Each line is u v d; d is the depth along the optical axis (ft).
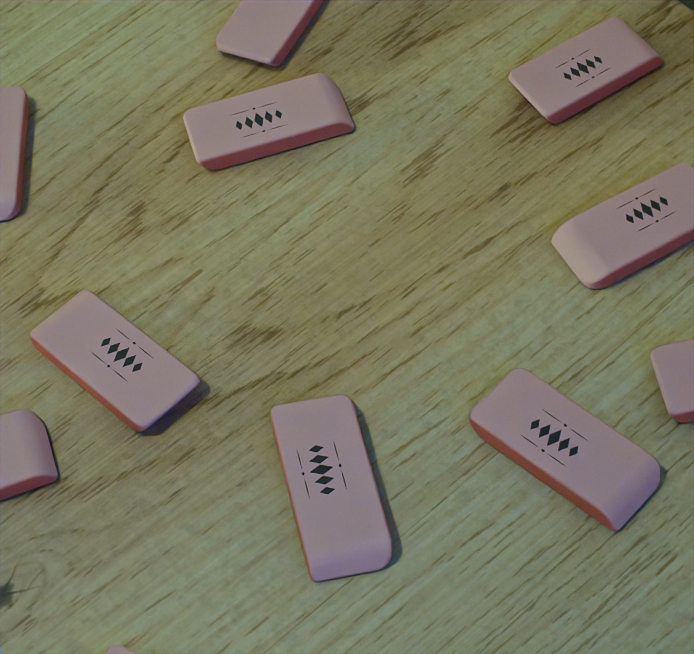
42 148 1.696
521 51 1.751
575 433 1.434
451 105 1.707
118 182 1.663
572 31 1.767
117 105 1.728
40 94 1.743
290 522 1.424
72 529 1.427
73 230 1.628
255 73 1.747
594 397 1.487
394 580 1.386
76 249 1.614
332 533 1.386
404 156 1.668
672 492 1.424
